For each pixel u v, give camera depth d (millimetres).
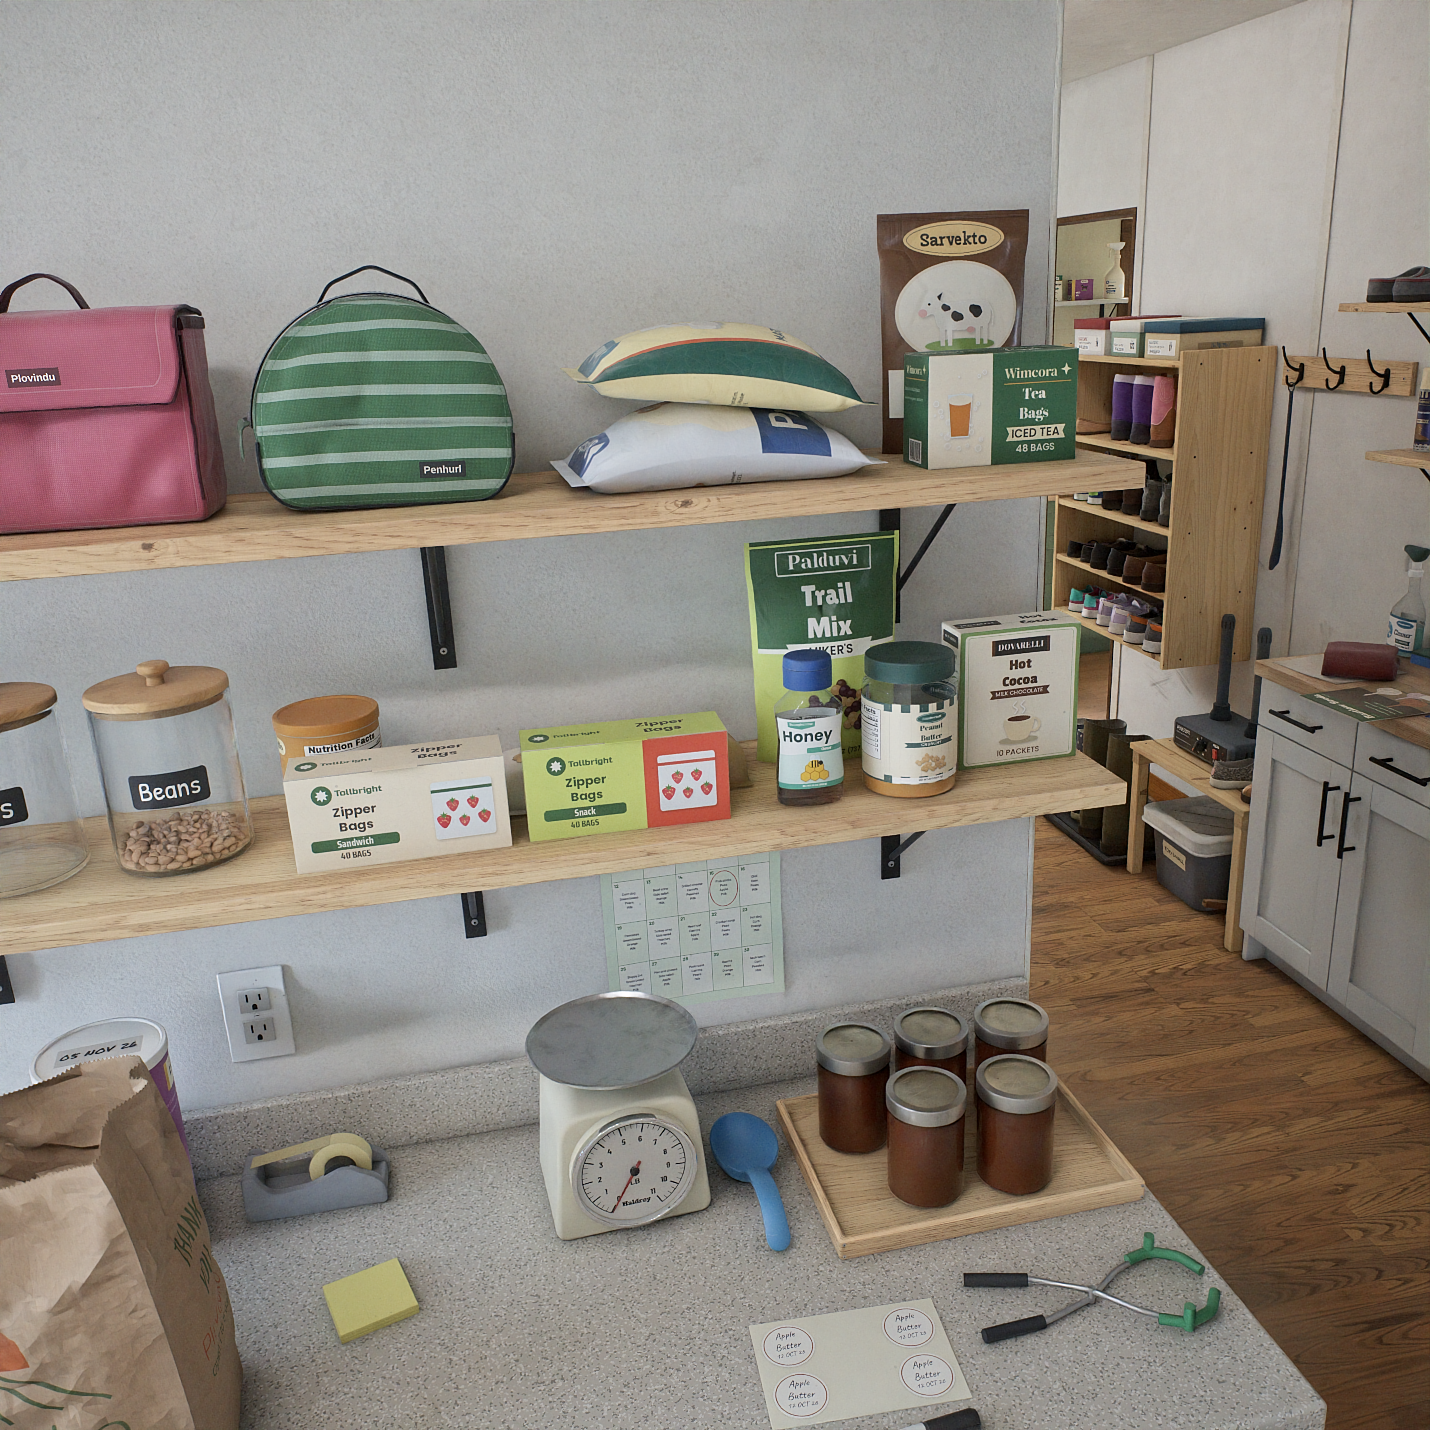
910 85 1300
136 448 1060
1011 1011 1485
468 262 1258
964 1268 1277
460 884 1164
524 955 1492
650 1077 1282
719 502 1113
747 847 1218
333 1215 1394
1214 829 3875
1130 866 4146
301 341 1083
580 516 1090
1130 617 4161
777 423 1164
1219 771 3635
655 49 1238
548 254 1272
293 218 1213
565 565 1367
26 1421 939
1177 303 4255
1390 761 2904
